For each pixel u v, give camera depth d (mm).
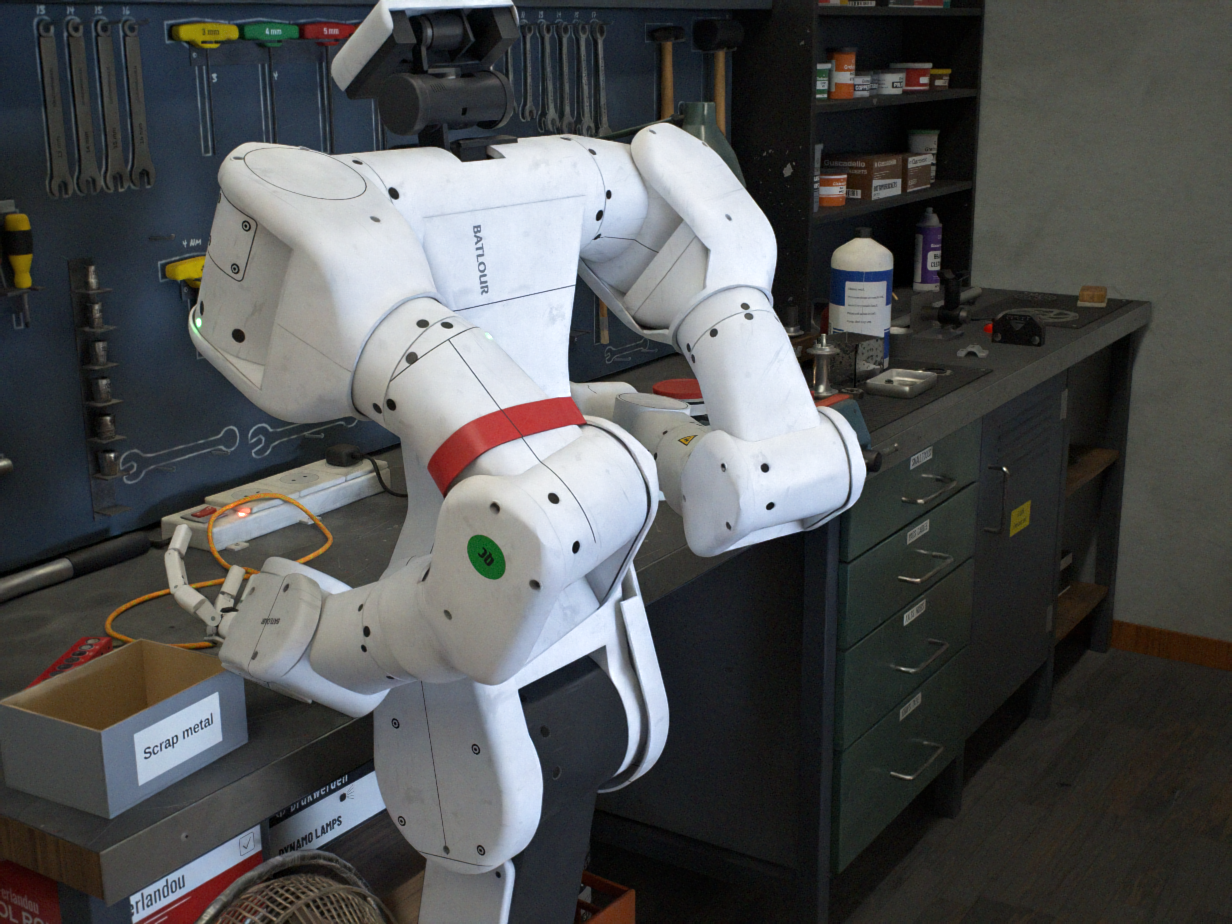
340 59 1237
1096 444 3690
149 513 1952
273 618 1154
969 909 2660
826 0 2977
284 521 1968
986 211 3708
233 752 1358
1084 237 3596
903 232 3800
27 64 1720
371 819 1692
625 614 1349
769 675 2463
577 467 961
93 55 1790
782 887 2501
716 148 2156
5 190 1719
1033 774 3138
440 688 1237
